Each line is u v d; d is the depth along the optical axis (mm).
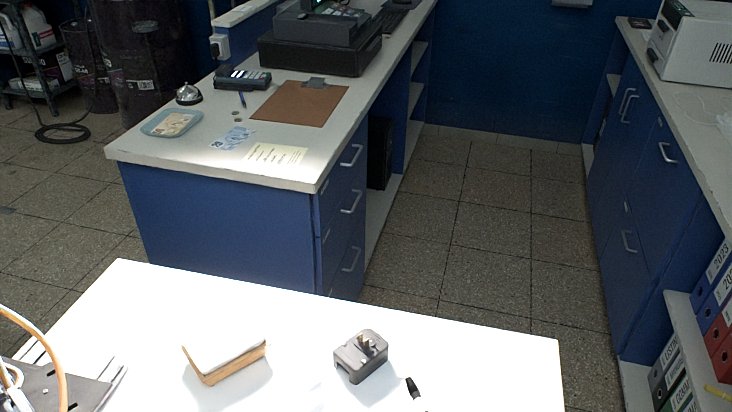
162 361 815
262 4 1900
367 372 790
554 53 2950
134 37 2992
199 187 1334
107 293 935
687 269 1525
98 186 2860
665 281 1571
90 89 3507
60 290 2188
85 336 852
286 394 771
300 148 1331
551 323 2099
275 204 1298
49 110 3660
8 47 3370
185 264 1541
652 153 1807
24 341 1959
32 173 2957
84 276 2263
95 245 2439
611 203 2222
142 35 2998
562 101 3102
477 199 2836
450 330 882
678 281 1558
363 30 1839
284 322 888
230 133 1395
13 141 3270
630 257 1849
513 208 2773
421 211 2730
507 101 3194
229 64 1658
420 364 822
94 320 881
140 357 820
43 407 693
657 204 1674
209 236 1437
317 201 1282
